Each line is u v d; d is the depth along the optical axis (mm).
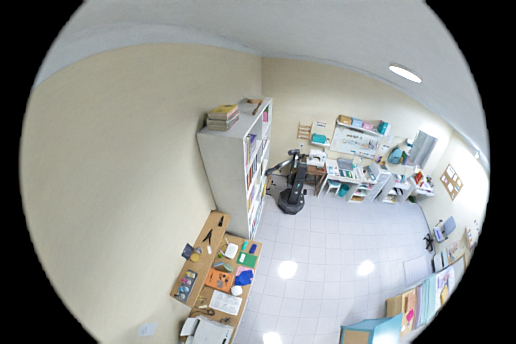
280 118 2637
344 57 1075
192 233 951
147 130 487
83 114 189
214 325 663
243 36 781
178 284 694
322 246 2090
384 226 2148
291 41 879
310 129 2591
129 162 421
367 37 332
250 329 1065
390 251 1659
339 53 948
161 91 504
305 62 1872
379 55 501
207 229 1092
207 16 347
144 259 477
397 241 1766
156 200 592
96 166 273
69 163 162
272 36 769
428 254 1078
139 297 360
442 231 973
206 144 871
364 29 269
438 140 1406
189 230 909
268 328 1074
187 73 628
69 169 163
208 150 899
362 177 2282
